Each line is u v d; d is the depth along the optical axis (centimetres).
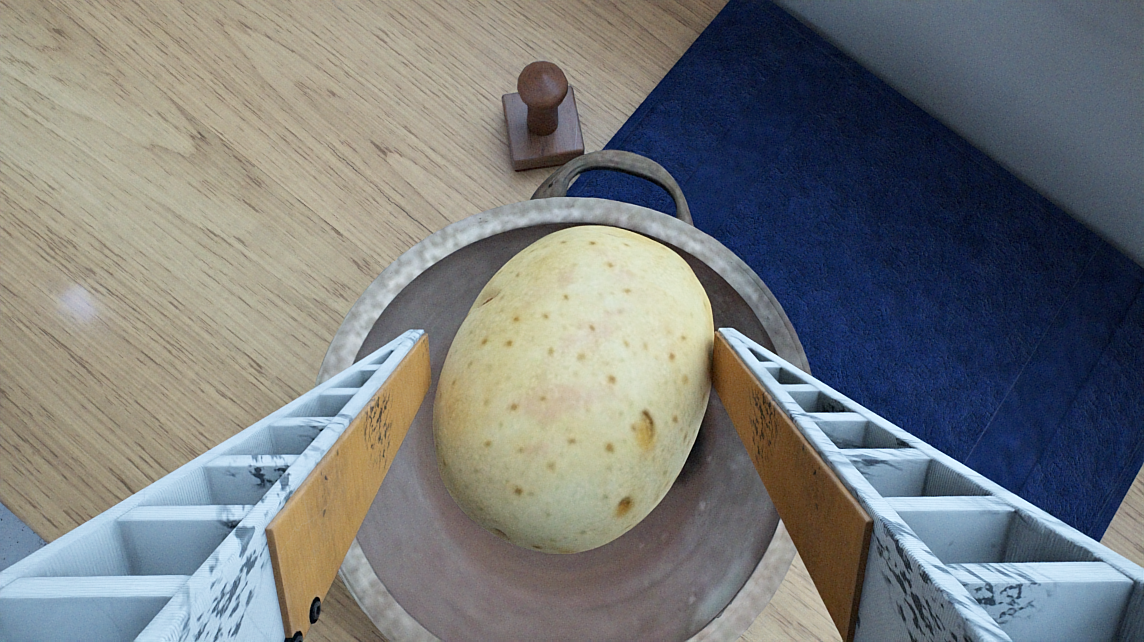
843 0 36.6
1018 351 36.0
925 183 37.6
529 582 29.3
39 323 33.2
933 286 36.4
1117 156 33.5
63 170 34.8
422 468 29.9
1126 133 32.2
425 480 29.8
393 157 36.2
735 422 14.4
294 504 8.4
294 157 35.8
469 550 29.4
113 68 36.1
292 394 33.3
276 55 36.9
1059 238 37.5
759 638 32.5
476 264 29.0
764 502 27.3
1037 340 36.2
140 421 32.6
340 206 35.4
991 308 36.3
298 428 10.6
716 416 30.9
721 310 29.0
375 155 36.2
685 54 38.2
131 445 32.3
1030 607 6.8
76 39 36.3
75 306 33.5
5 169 34.6
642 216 27.3
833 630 32.8
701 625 25.7
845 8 36.9
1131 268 37.4
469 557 29.0
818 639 32.7
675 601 27.3
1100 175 35.0
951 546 8.3
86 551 7.5
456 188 36.1
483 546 30.1
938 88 37.2
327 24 37.5
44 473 31.8
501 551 30.5
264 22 37.3
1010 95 34.6
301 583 8.6
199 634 6.4
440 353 30.9
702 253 27.1
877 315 35.8
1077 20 29.4
